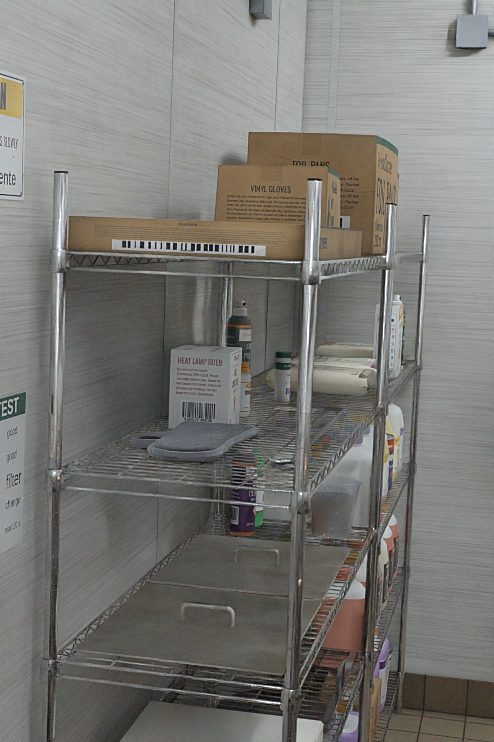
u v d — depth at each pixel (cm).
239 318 310.5
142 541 280.9
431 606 454.2
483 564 448.3
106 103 238.1
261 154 330.9
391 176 356.4
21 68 197.2
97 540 249.3
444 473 448.2
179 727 259.6
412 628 456.6
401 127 439.3
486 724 447.0
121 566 266.4
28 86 200.4
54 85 211.4
